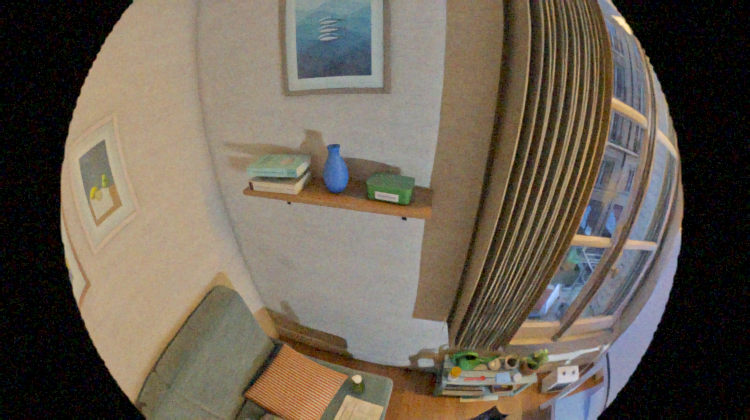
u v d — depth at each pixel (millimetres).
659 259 503
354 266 1082
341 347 1546
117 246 518
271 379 943
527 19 355
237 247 1261
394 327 1260
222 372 810
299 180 795
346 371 1123
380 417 889
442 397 1270
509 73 497
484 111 640
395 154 781
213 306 908
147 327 610
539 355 996
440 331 1189
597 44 300
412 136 737
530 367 1012
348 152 818
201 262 990
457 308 929
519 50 425
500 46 531
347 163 840
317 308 1353
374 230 952
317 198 758
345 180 764
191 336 744
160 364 567
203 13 637
